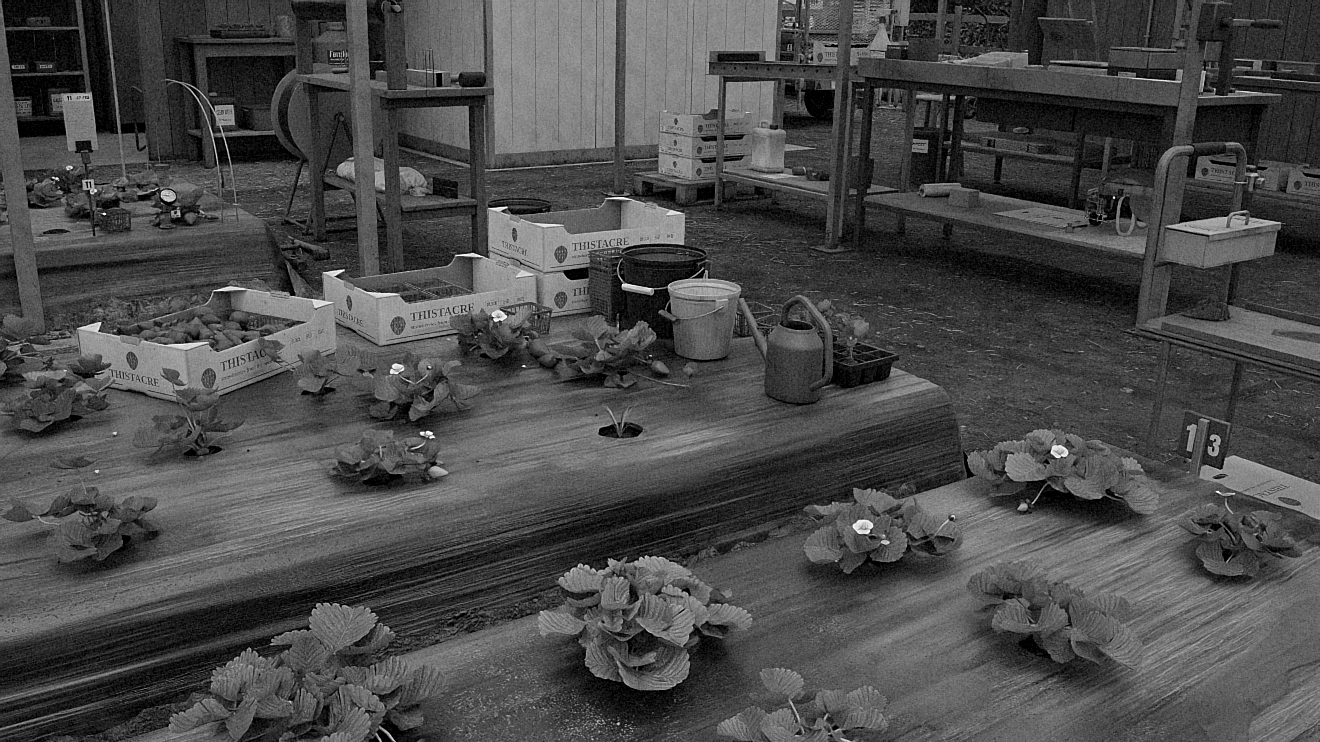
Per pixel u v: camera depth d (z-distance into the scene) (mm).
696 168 6819
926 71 5030
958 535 1792
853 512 1782
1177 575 1787
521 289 3079
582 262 3166
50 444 2196
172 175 7519
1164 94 4144
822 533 1813
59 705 1614
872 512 1893
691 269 2936
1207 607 1691
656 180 6912
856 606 1674
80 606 1650
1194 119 4040
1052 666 1535
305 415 2384
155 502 1871
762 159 6505
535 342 2784
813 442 2422
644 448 2253
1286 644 1592
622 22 6758
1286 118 7557
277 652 1792
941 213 5133
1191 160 6697
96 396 2334
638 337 2691
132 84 9614
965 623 1636
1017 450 2076
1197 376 3793
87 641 1640
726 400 2537
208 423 2197
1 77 3632
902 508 1904
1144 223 5006
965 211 5184
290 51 7950
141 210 4606
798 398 2515
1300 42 7400
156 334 2566
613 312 3123
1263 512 1887
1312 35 7329
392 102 4614
